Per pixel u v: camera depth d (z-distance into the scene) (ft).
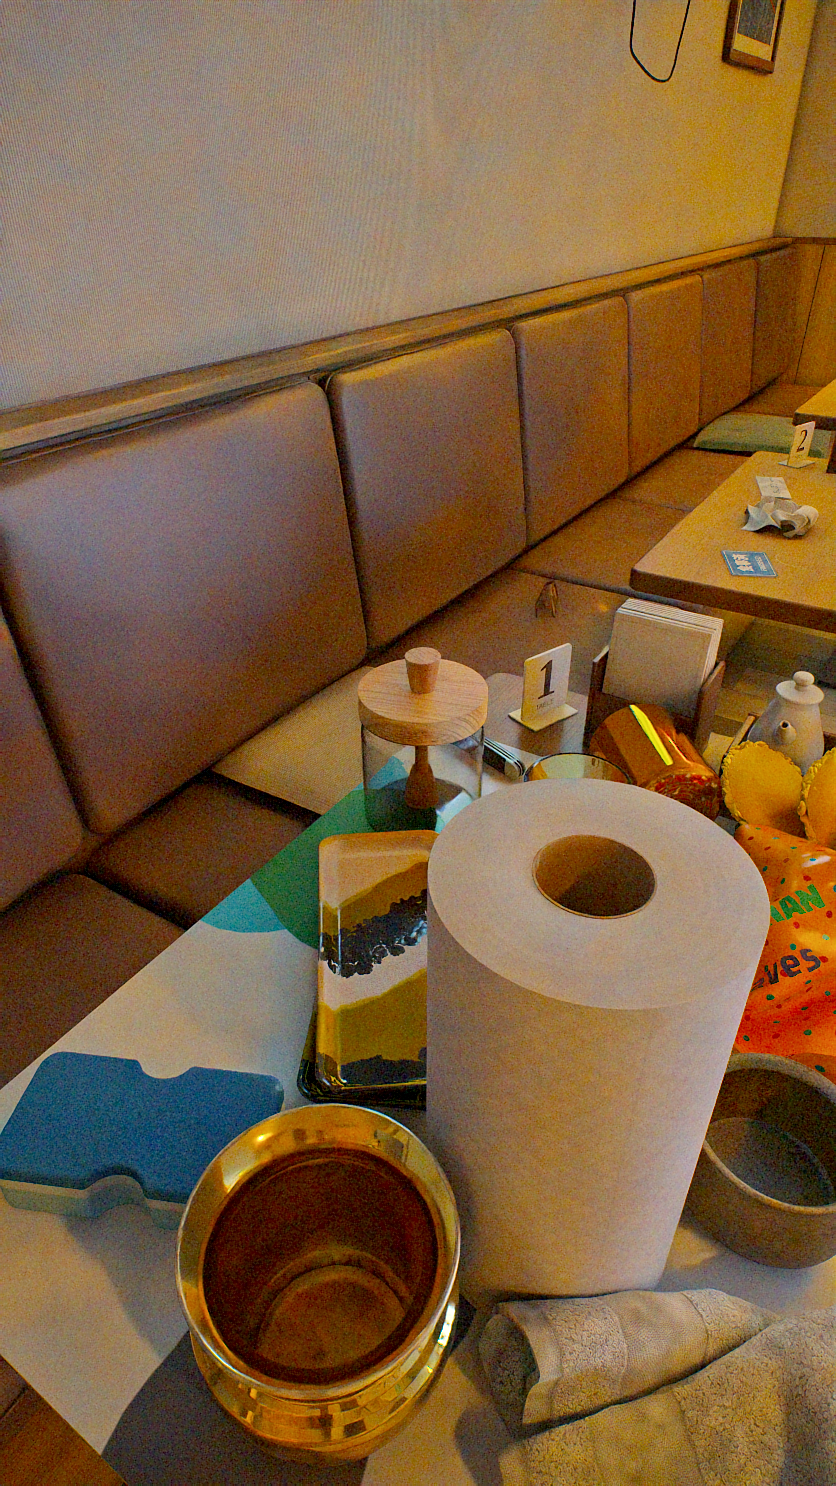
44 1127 1.472
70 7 2.983
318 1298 1.349
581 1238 1.132
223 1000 1.845
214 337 3.941
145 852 3.704
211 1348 0.987
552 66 5.626
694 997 0.894
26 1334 1.315
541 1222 1.125
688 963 0.932
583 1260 1.163
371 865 2.087
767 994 1.697
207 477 3.601
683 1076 0.971
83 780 3.391
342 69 4.112
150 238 3.513
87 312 3.375
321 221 4.292
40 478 3.010
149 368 3.695
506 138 5.428
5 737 3.059
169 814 3.924
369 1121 1.230
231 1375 0.966
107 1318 1.333
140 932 3.315
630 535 6.802
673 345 7.779
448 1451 1.189
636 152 7.044
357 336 4.639
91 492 3.172
